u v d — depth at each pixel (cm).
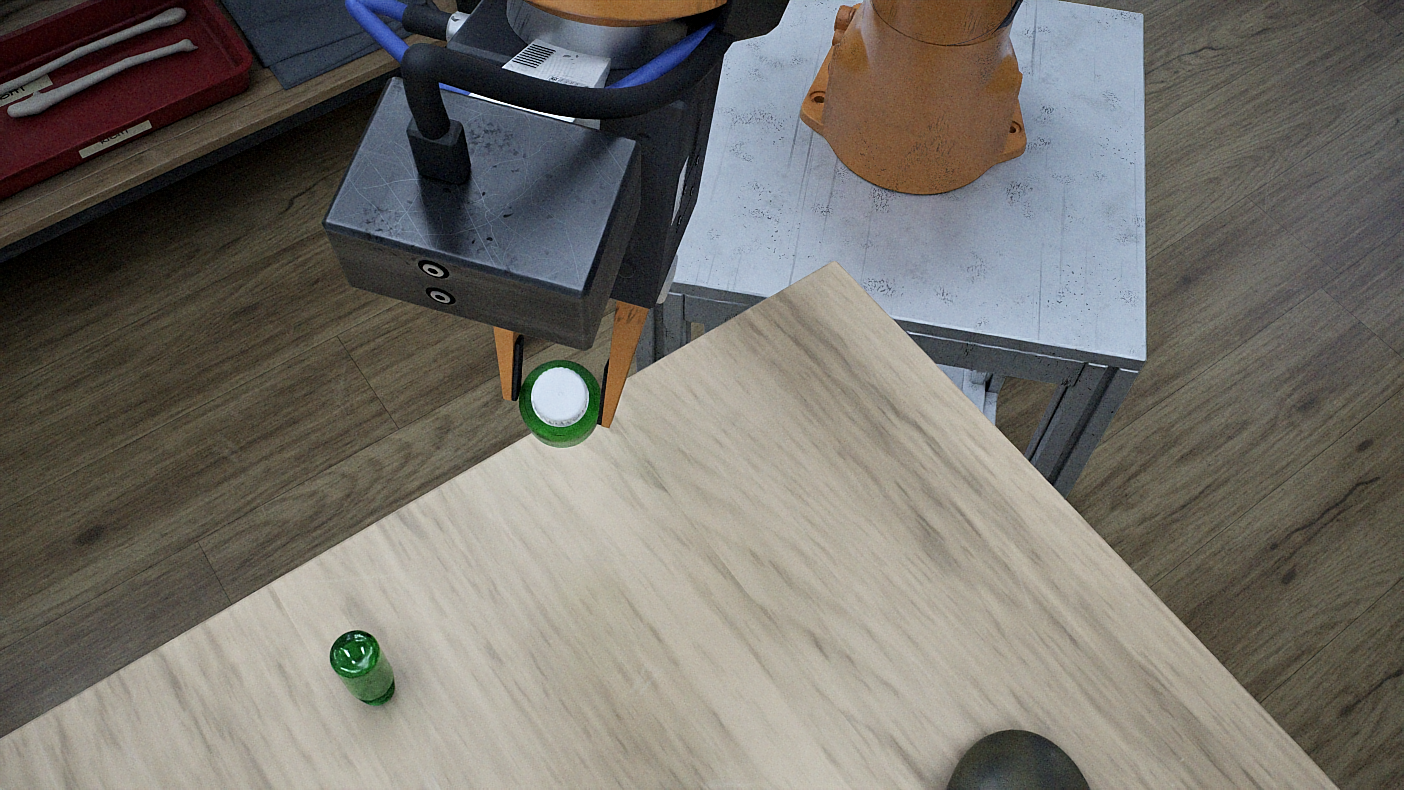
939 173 96.4
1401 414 173.9
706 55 33.1
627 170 29.7
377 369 173.7
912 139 94.1
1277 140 202.3
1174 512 164.7
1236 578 159.7
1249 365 177.8
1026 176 99.1
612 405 47.6
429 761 55.5
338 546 61.1
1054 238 95.7
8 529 159.0
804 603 60.1
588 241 28.8
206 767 55.1
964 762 54.5
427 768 55.3
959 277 93.4
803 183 98.0
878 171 97.2
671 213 37.5
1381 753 147.6
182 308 178.5
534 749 55.9
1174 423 172.2
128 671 57.3
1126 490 166.3
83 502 161.4
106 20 176.5
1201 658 59.0
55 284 180.3
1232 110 205.7
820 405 66.2
